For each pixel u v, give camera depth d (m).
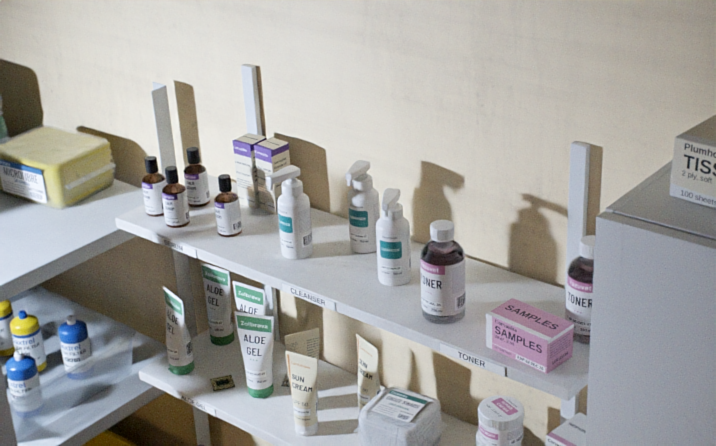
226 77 1.969
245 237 1.839
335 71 1.799
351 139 1.831
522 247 1.688
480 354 1.504
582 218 1.582
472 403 1.878
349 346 2.024
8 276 1.889
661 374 1.288
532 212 1.652
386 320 1.592
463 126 1.675
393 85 1.732
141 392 2.179
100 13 2.126
